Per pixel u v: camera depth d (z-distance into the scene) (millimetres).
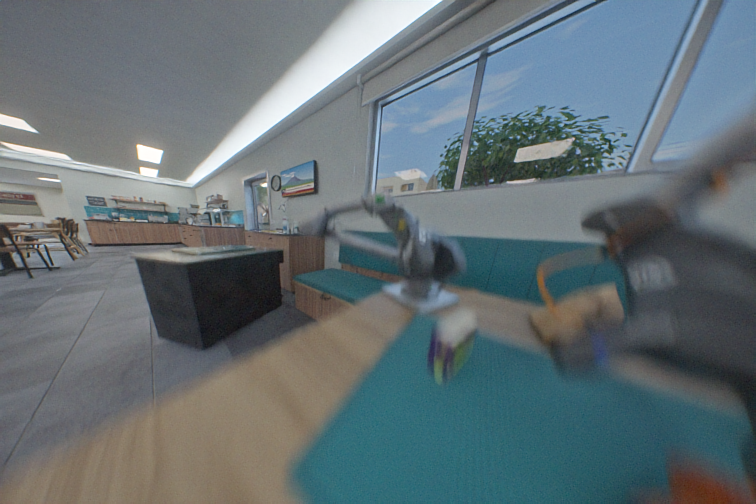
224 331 1012
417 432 142
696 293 136
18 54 1349
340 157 1542
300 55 1252
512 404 170
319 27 1072
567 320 262
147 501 102
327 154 1637
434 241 281
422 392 178
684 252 168
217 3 979
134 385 724
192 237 3766
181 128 2305
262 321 1255
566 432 147
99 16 1069
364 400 166
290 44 1180
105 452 122
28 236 2780
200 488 107
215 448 127
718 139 160
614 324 135
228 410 153
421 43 956
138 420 142
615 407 172
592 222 229
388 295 448
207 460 120
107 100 1827
